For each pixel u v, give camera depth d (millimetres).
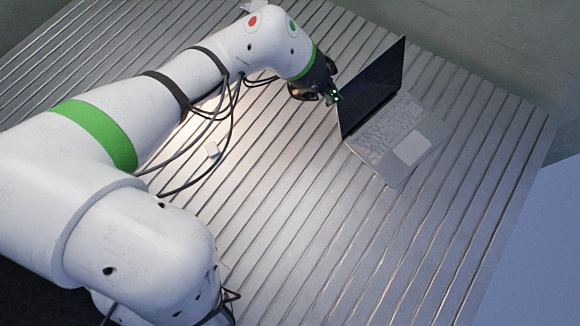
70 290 1521
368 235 879
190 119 1028
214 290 346
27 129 316
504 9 945
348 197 918
